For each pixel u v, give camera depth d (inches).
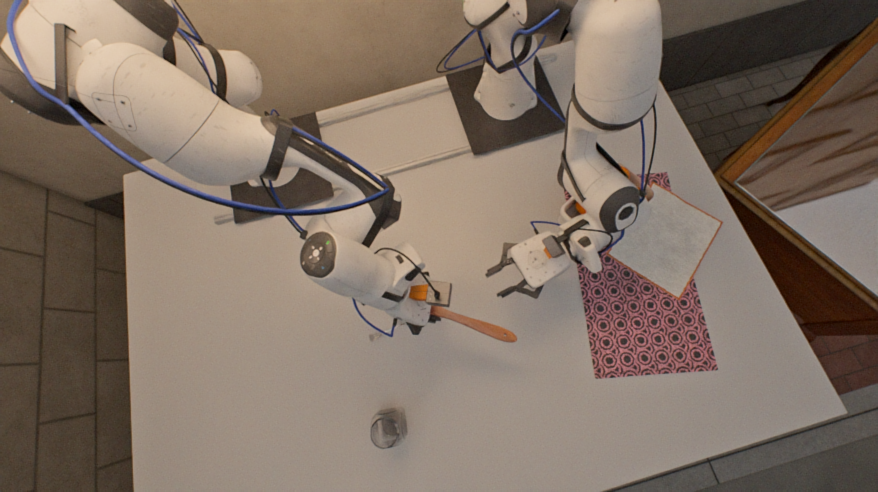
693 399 33.88
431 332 36.96
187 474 34.55
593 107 20.45
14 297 48.97
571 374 35.09
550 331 36.32
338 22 44.86
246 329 38.12
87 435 53.02
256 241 40.85
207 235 41.40
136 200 43.21
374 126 44.20
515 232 39.42
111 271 64.58
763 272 36.75
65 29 15.33
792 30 73.48
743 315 35.70
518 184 40.98
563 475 32.76
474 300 37.62
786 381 33.86
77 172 56.19
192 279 40.02
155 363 37.67
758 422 33.05
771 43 75.87
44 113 16.59
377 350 36.76
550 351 35.79
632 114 20.16
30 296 50.88
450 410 34.81
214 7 39.17
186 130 16.58
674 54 69.92
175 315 38.99
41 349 50.36
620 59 17.84
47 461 47.38
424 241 39.72
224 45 43.53
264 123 18.85
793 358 34.37
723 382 34.14
